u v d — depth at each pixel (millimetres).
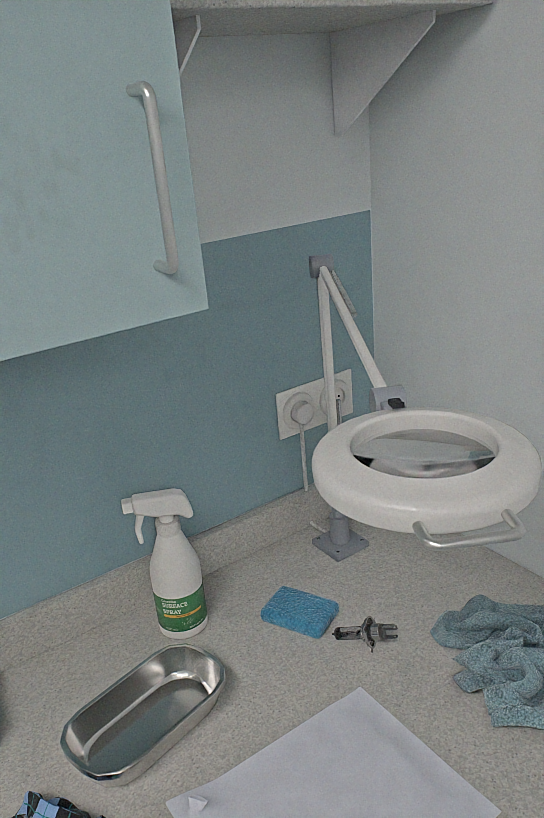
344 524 1156
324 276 991
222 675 886
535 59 848
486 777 771
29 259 556
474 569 1100
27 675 973
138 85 544
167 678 937
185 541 980
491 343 1025
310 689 905
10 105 518
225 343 1063
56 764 835
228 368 1079
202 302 654
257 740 840
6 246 543
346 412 1243
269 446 1169
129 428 1010
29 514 960
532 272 934
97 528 1027
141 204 595
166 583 970
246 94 970
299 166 1051
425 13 872
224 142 971
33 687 952
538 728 803
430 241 1066
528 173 897
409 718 850
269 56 974
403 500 546
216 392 1078
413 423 683
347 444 629
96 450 990
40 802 747
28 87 522
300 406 1153
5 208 536
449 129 979
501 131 912
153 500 942
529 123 877
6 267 548
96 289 593
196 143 949
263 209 1036
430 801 745
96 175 567
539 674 831
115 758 832
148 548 1088
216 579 1132
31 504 958
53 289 573
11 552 961
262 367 1115
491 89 907
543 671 854
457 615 989
